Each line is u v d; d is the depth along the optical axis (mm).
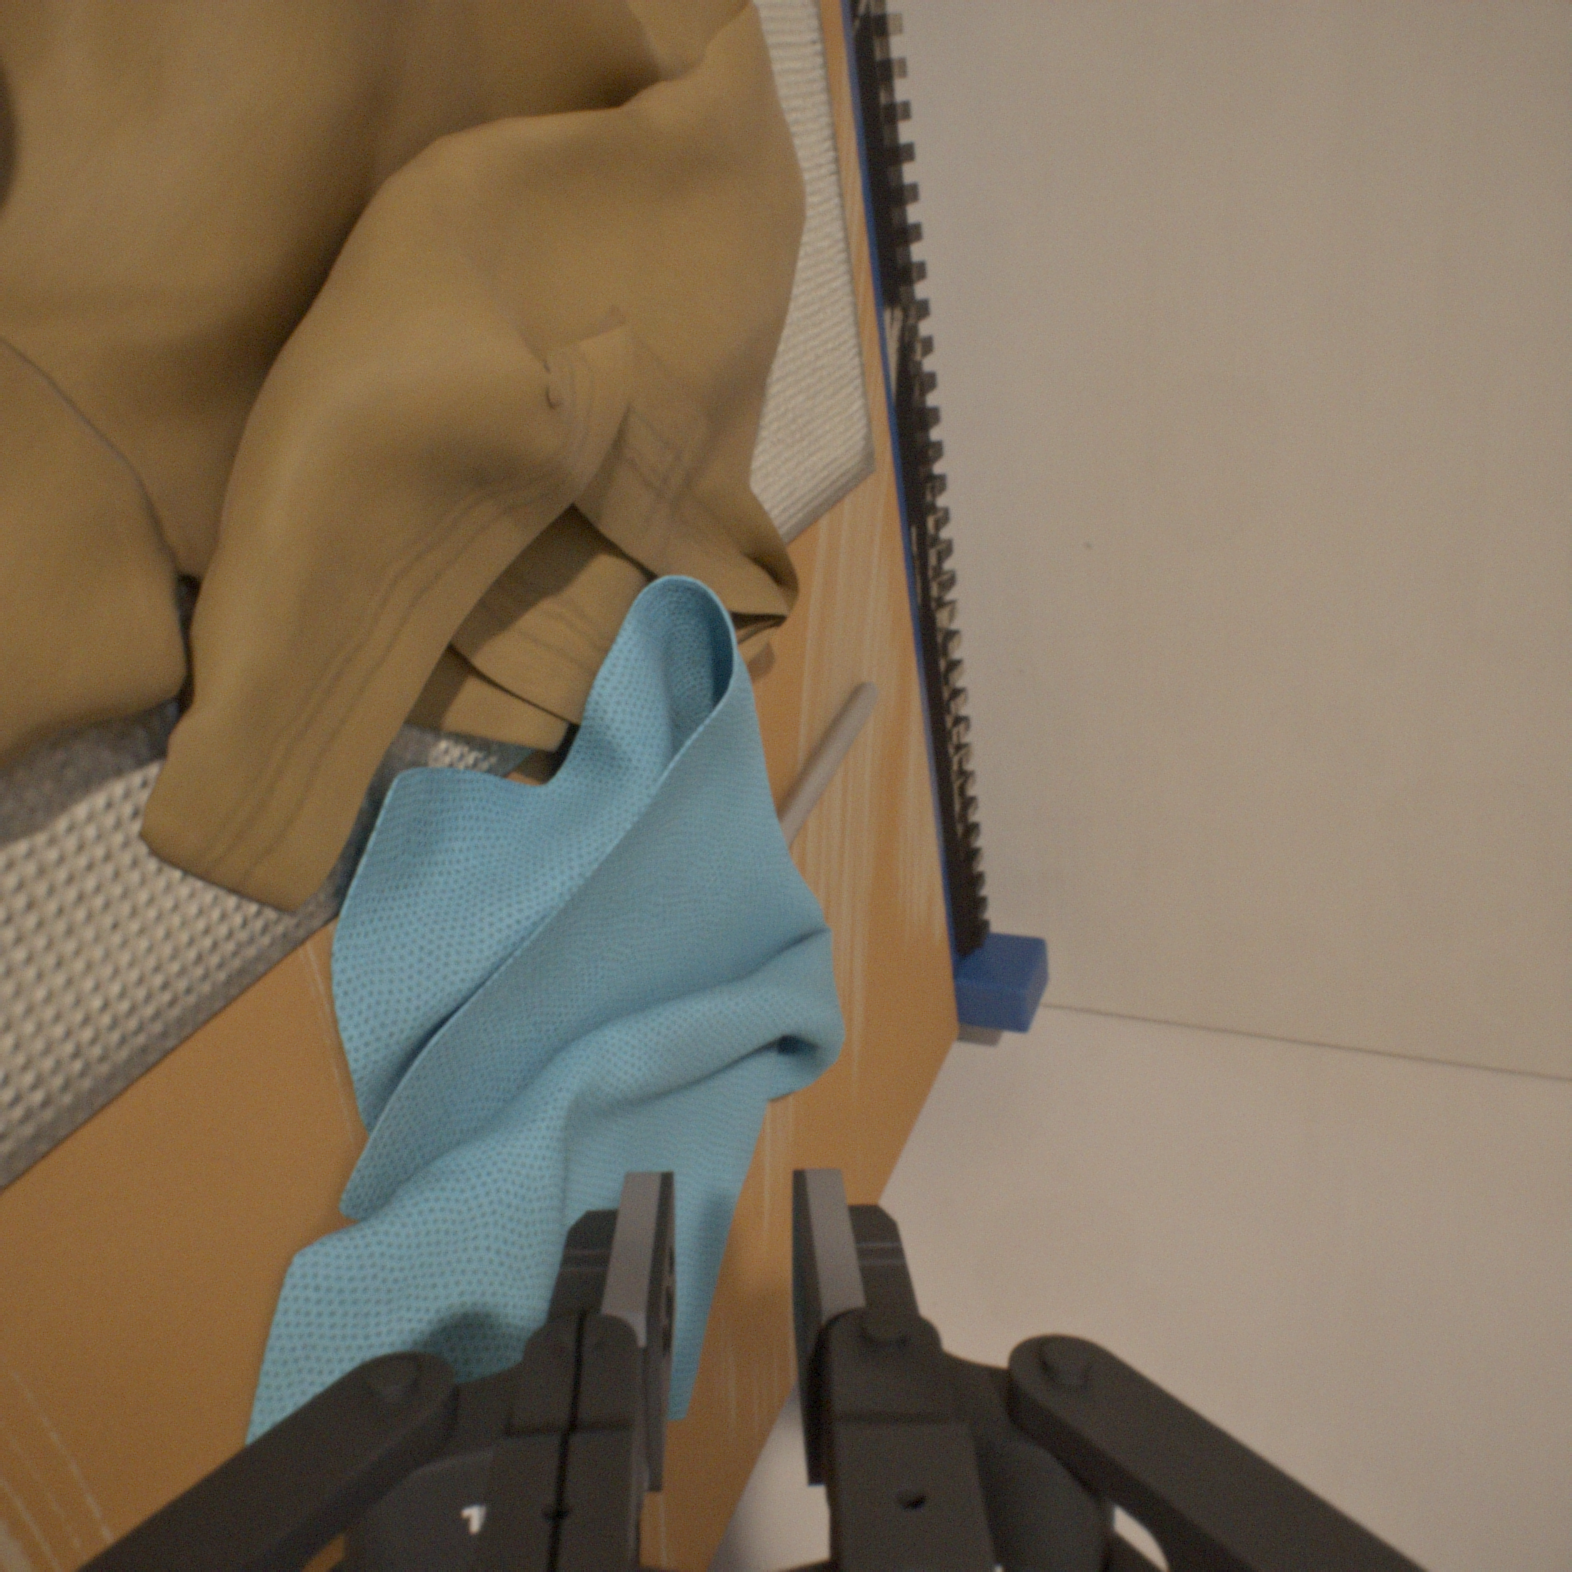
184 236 165
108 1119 184
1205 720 527
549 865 250
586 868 250
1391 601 476
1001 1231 514
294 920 212
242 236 170
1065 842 582
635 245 238
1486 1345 440
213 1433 205
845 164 398
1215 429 472
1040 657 544
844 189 398
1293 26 405
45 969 173
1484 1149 515
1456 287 421
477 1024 245
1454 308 424
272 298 181
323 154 177
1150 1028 608
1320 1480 408
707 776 277
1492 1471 402
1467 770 494
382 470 186
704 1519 366
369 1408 125
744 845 303
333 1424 122
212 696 181
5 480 153
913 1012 506
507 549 216
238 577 180
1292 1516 111
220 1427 206
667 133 231
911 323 442
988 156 459
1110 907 589
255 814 191
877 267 436
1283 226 432
